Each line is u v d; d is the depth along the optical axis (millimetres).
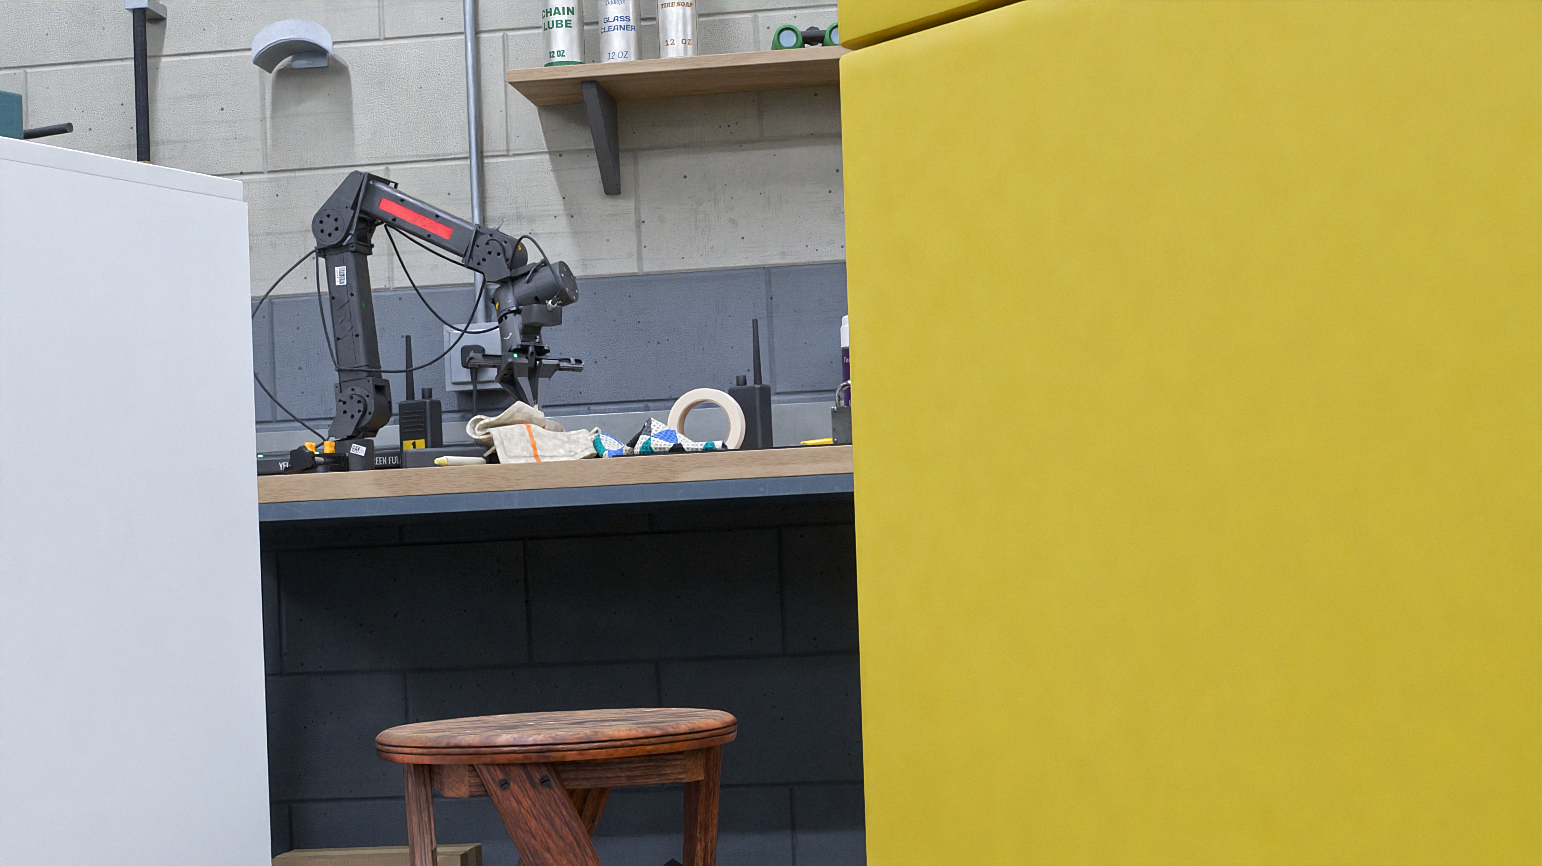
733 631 3724
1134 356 1690
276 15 3859
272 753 3804
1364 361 1536
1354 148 1545
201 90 3869
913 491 1867
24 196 2037
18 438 2012
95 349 2103
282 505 3130
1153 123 1680
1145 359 1682
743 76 3638
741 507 3647
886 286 1895
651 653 3738
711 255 3755
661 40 3652
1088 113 1728
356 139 3834
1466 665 1473
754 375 3509
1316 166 1568
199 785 2188
